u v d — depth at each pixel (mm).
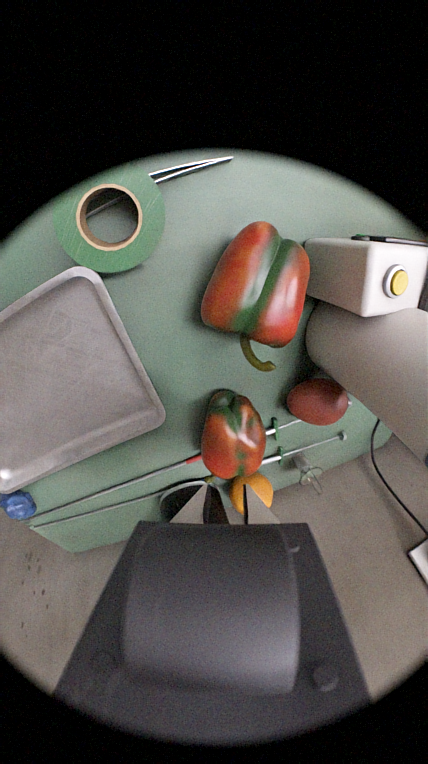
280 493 447
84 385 201
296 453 382
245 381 256
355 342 168
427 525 334
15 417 196
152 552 51
